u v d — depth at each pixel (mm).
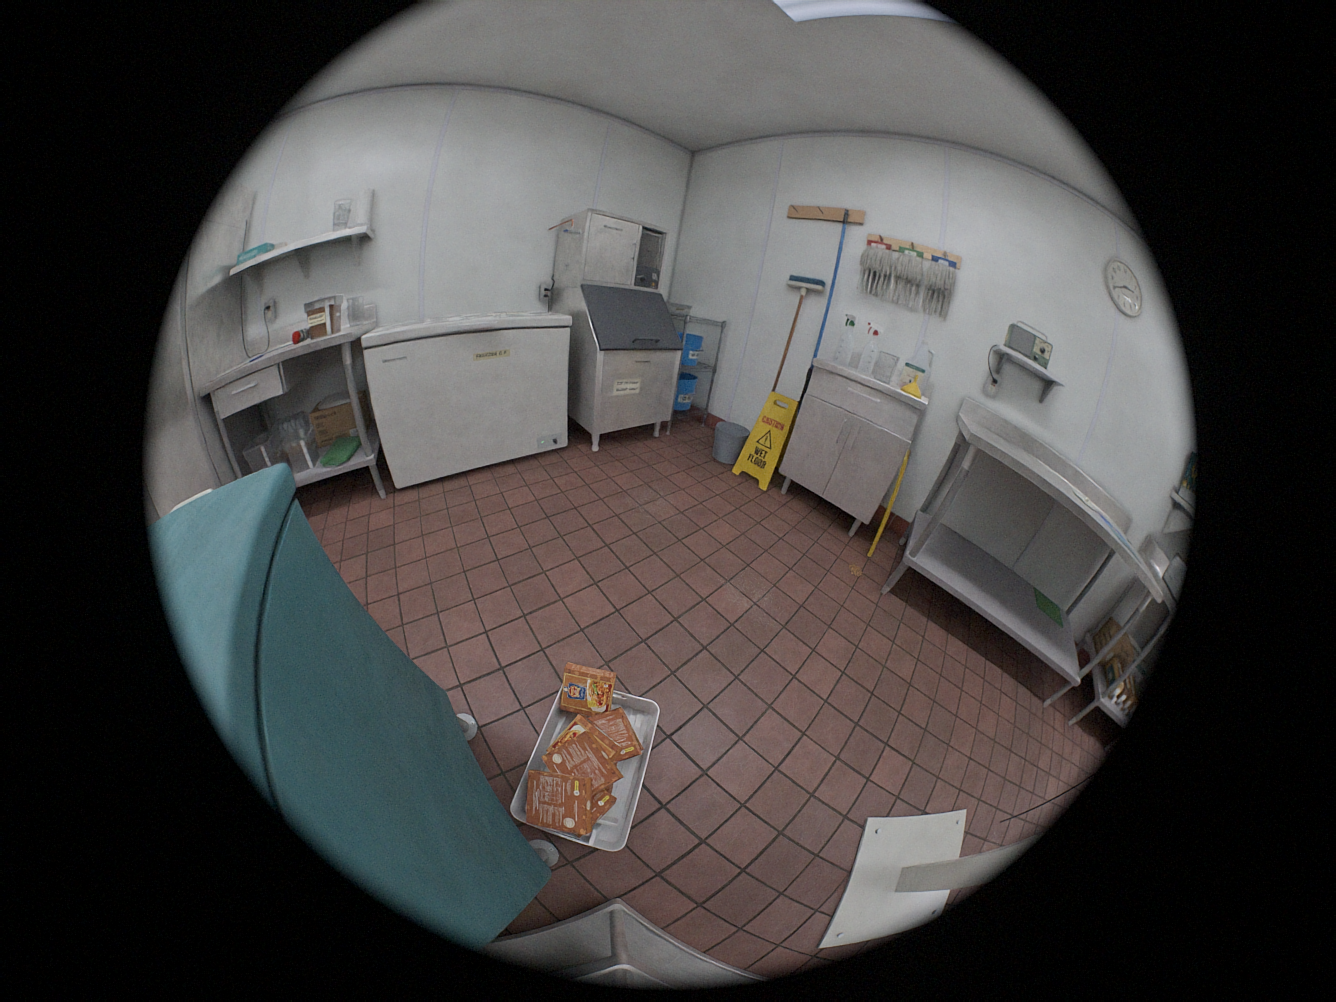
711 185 1924
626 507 1552
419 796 125
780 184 1535
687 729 676
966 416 1166
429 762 205
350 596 257
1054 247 417
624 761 544
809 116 991
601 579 1134
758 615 1077
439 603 853
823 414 1513
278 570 115
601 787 375
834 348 1711
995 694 593
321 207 523
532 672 750
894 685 775
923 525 1313
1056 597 726
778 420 1817
